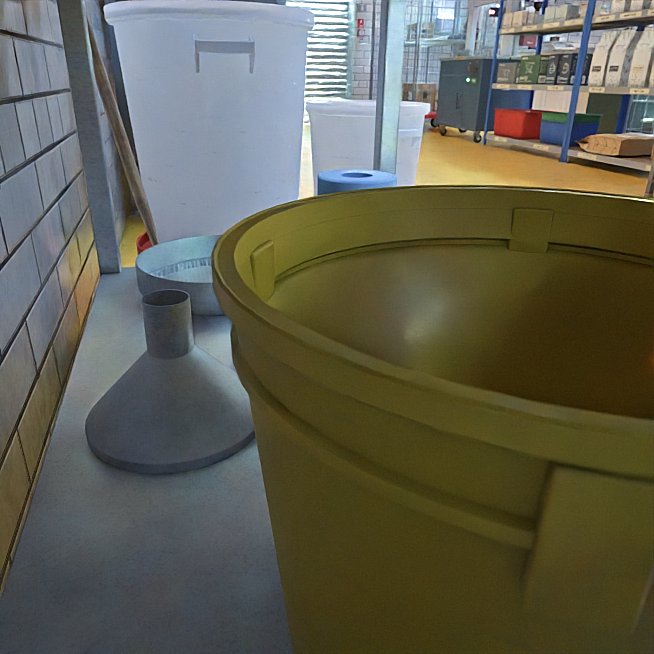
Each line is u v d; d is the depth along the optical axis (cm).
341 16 703.7
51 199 98.4
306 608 25.3
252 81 125.6
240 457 58.9
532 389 43.5
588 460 12.6
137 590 43.6
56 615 41.5
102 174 105.0
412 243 40.7
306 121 737.4
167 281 91.4
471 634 18.0
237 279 21.3
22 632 40.2
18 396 69.3
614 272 38.5
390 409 14.6
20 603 42.4
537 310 41.7
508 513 15.0
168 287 91.8
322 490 19.6
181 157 131.0
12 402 66.8
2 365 64.5
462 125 553.3
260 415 22.8
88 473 56.2
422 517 16.7
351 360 15.4
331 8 697.2
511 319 42.5
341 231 37.1
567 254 40.1
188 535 48.8
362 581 20.1
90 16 181.6
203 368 61.0
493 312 42.6
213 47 115.8
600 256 39.2
